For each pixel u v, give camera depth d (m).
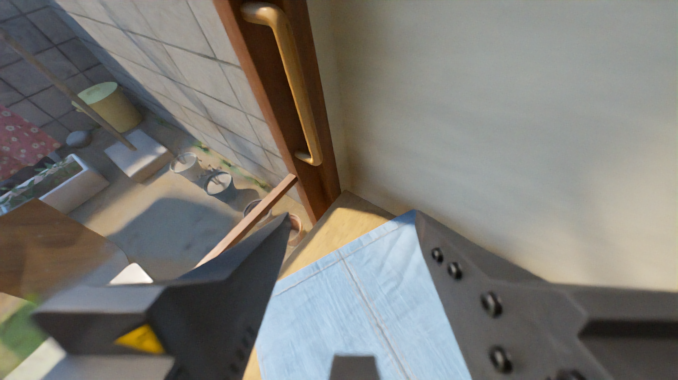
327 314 0.360
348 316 0.355
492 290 0.067
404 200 0.504
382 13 0.265
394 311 0.351
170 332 0.054
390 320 0.345
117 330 0.051
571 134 0.237
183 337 0.058
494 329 0.068
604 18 0.174
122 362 0.055
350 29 0.302
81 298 0.051
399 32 0.268
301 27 0.267
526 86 0.232
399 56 0.288
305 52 0.288
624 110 0.202
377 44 0.294
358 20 0.287
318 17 0.288
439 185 0.406
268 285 0.102
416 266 0.385
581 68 0.200
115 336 0.052
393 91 0.328
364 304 0.362
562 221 0.312
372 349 0.327
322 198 0.538
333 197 0.531
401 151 0.403
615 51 0.182
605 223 0.280
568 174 0.266
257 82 0.285
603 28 0.177
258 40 0.256
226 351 0.075
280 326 0.358
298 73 0.252
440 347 0.319
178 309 0.056
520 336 0.059
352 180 0.580
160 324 0.051
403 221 0.435
